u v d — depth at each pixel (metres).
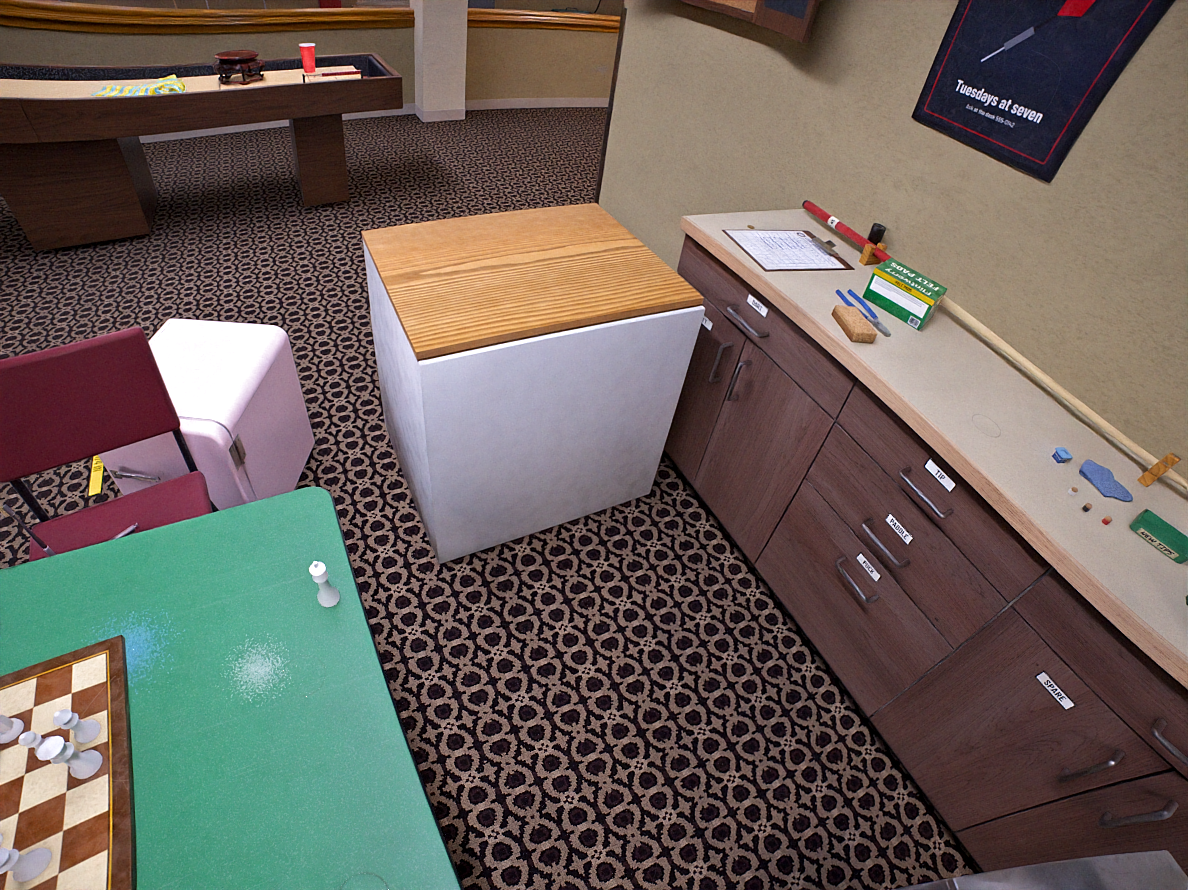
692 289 1.562
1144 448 1.137
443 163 4.076
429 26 4.242
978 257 1.390
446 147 4.336
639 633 1.684
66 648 0.721
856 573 1.396
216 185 3.526
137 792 0.616
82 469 1.798
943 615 1.175
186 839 0.592
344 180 3.302
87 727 0.633
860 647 1.431
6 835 0.563
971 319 1.351
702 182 2.305
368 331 2.539
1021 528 0.951
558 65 5.229
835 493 1.407
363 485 1.938
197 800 0.622
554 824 1.280
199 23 3.673
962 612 1.128
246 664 0.757
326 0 7.818
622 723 1.485
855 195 1.686
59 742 0.567
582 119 5.296
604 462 1.807
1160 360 1.076
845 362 1.252
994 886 0.605
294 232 3.130
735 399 1.660
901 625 1.292
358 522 1.830
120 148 2.588
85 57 3.529
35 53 3.410
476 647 1.590
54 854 0.556
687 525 1.993
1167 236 1.018
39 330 2.288
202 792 0.630
